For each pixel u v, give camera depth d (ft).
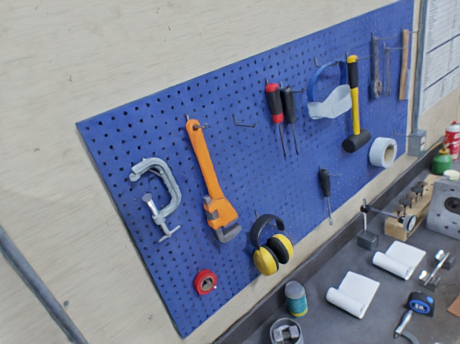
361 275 3.727
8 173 1.707
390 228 4.098
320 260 3.890
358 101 3.528
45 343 2.091
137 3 1.886
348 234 4.173
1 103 1.607
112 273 2.265
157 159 2.087
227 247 2.831
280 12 2.590
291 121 2.763
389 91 3.750
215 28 2.256
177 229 2.350
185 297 2.672
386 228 4.149
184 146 2.267
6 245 1.723
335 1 2.968
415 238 4.031
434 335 2.961
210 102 2.305
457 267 3.532
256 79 2.520
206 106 2.293
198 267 2.781
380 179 4.581
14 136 1.679
